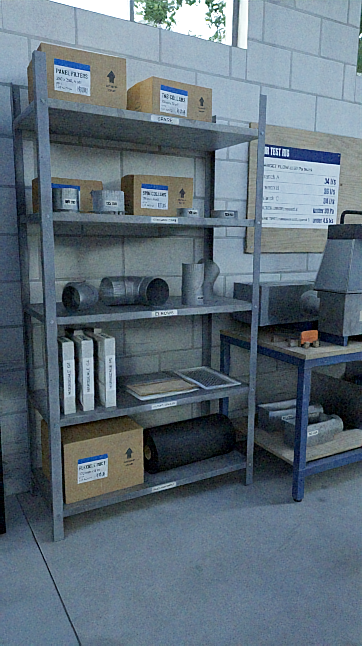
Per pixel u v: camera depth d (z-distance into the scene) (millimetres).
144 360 2526
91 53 1800
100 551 1894
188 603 1632
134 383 2305
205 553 1887
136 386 2315
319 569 1806
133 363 2497
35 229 2156
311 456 2328
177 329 2594
